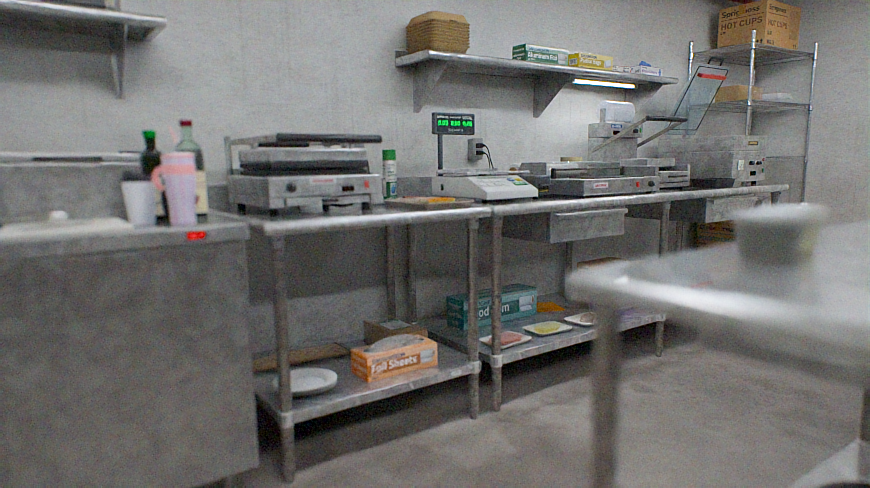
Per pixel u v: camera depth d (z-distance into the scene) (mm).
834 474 1529
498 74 3175
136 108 2217
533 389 2747
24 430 1426
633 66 3612
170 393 1609
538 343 2628
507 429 2344
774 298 738
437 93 2996
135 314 1535
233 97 2415
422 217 2111
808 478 1510
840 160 4319
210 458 1694
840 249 1112
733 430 2316
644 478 1977
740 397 2631
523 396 2667
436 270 3124
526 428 2350
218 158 2408
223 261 1649
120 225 1528
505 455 2139
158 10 2223
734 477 1980
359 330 2891
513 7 3220
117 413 1538
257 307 2577
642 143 3576
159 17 1965
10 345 1389
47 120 2064
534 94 3382
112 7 2097
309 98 2604
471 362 2384
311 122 2622
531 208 2424
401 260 2987
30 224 1586
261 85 2475
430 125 2994
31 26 1986
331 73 2650
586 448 2183
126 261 1508
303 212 2130
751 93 3882
